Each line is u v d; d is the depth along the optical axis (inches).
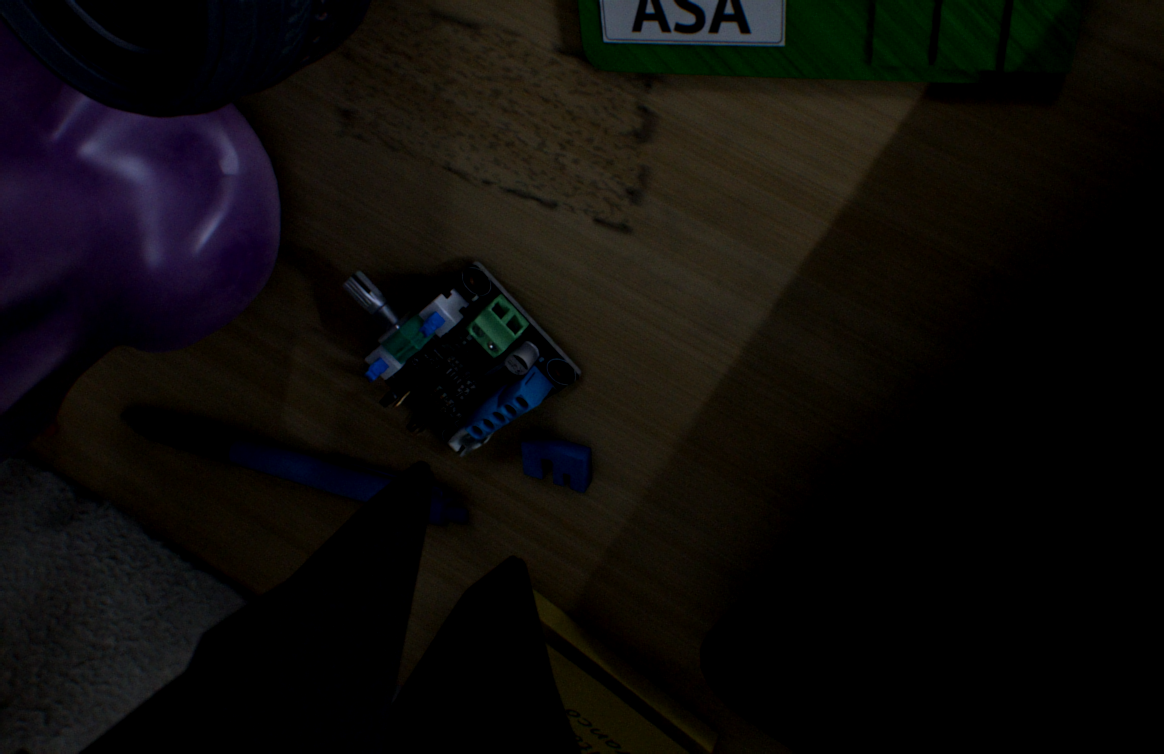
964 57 6.36
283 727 3.53
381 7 8.28
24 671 15.06
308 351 11.42
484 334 9.19
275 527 14.11
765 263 8.03
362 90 8.87
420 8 8.11
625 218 8.38
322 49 7.20
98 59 7.00
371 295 9.70
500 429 10.71
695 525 10.20
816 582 8.85
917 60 6.51
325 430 12.19
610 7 7.24
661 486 10.09
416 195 9.29
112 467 15.24
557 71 7.88
